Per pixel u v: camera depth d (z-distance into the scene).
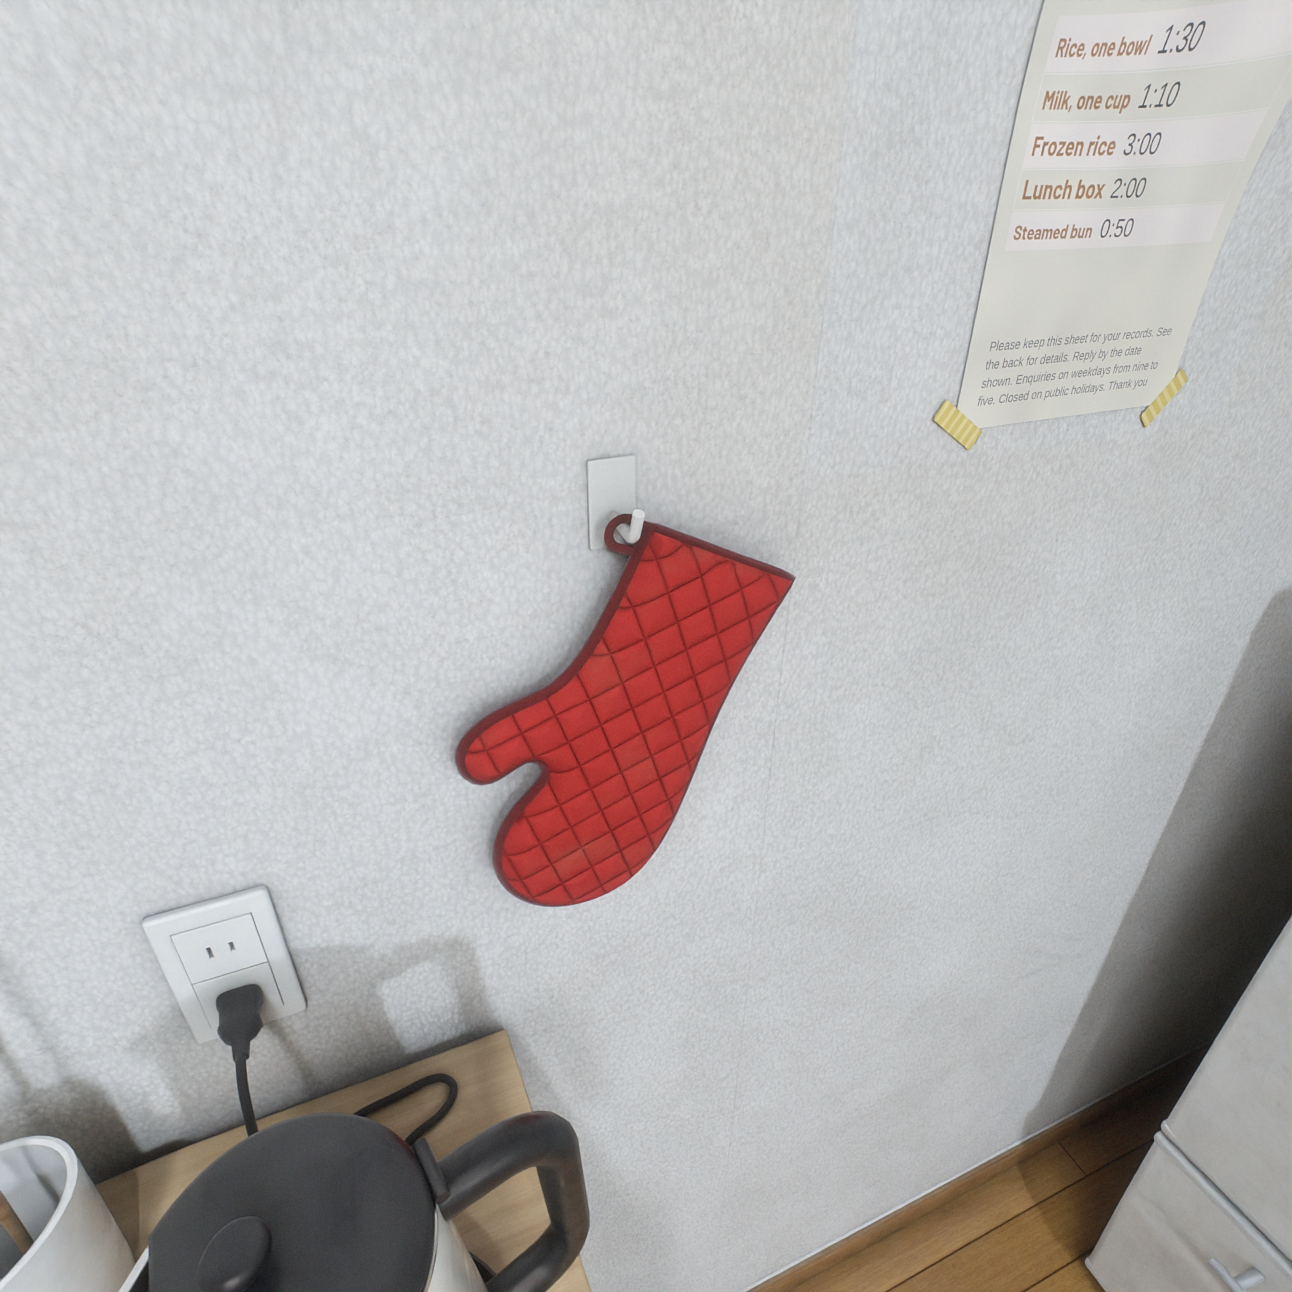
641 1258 1.007
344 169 0.353
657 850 0.652
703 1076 0.852
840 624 0.611
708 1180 0.976
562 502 0.470
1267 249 0.599
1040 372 0.566
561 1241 0.456
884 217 0.465
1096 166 0.503
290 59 0.329
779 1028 0.867
